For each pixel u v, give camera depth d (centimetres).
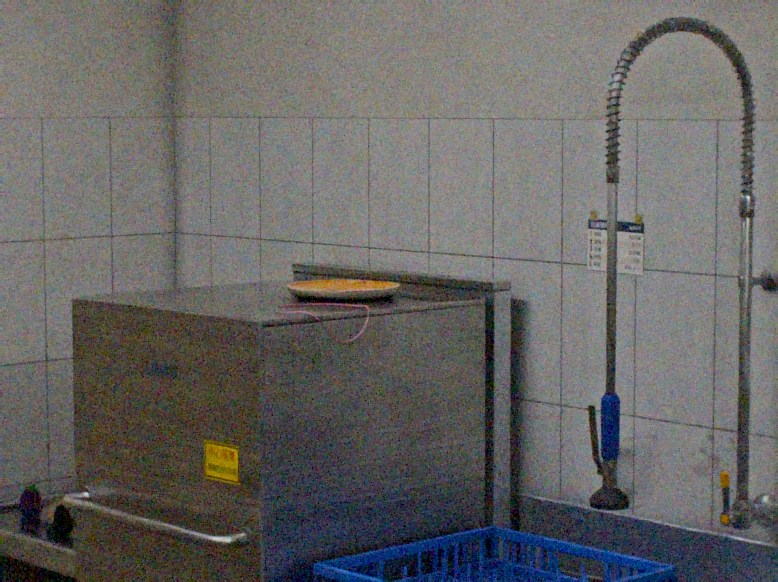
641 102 383.4
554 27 399.1
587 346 398.4
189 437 381.4
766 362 365.3
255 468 366.5
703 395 377.0
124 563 401.2
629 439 391.8
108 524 404.6
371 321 382.0
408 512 392.7
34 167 470.7
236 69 477.7
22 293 471.0
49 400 478.4
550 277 404.7
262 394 364.4
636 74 383.8
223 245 486.5
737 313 369.5
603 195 392.4
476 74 416.6
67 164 477.1
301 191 462.5
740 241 367.8
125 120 487.8
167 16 494.3
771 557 364.9
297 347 369.4
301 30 458.4
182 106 495.1
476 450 404.9
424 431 394.1
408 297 406.4
